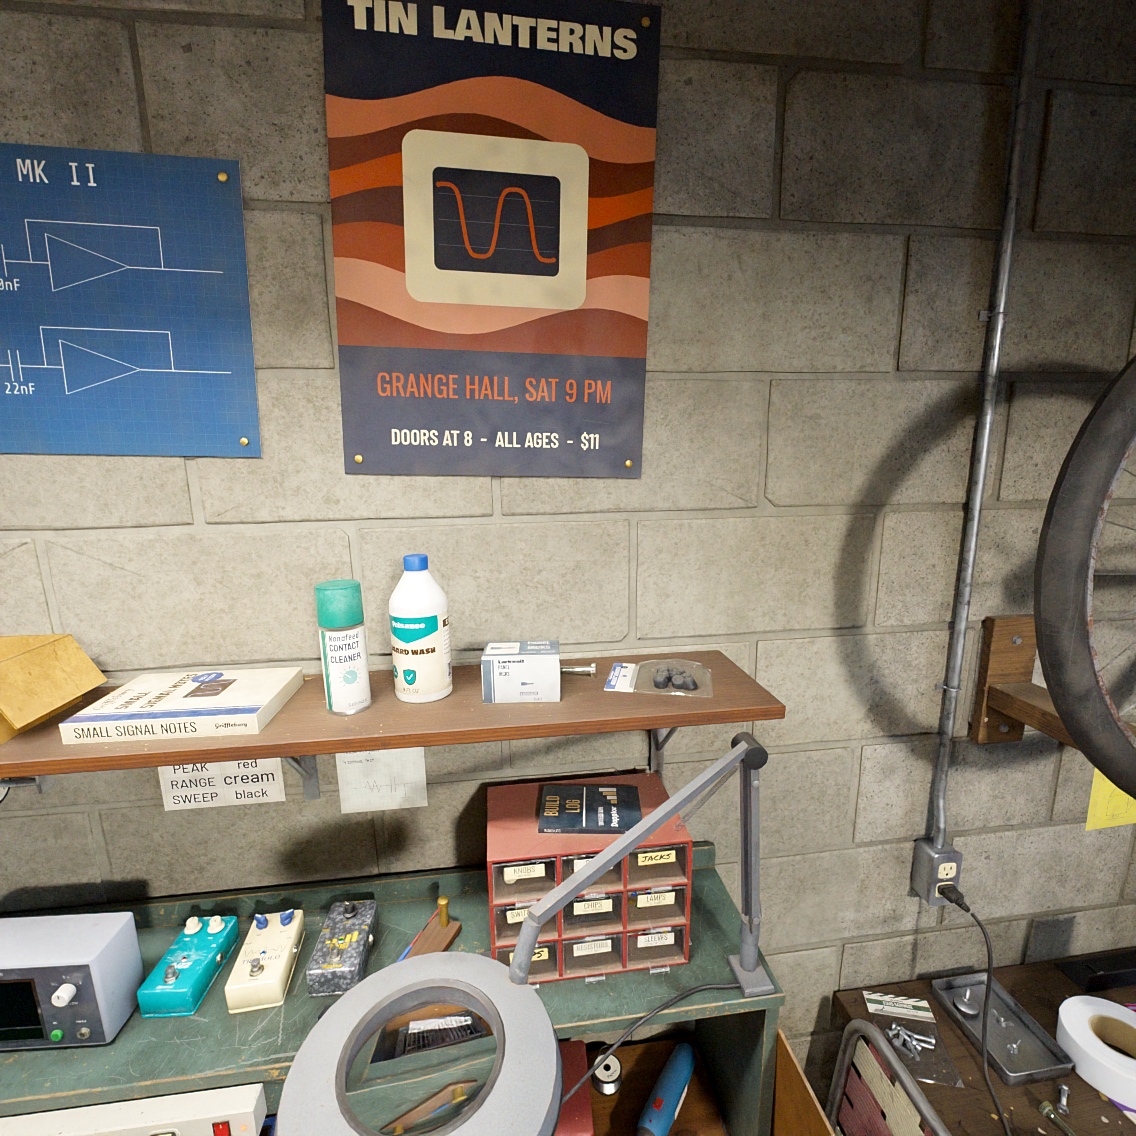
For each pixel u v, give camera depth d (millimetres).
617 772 942
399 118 719
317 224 733
